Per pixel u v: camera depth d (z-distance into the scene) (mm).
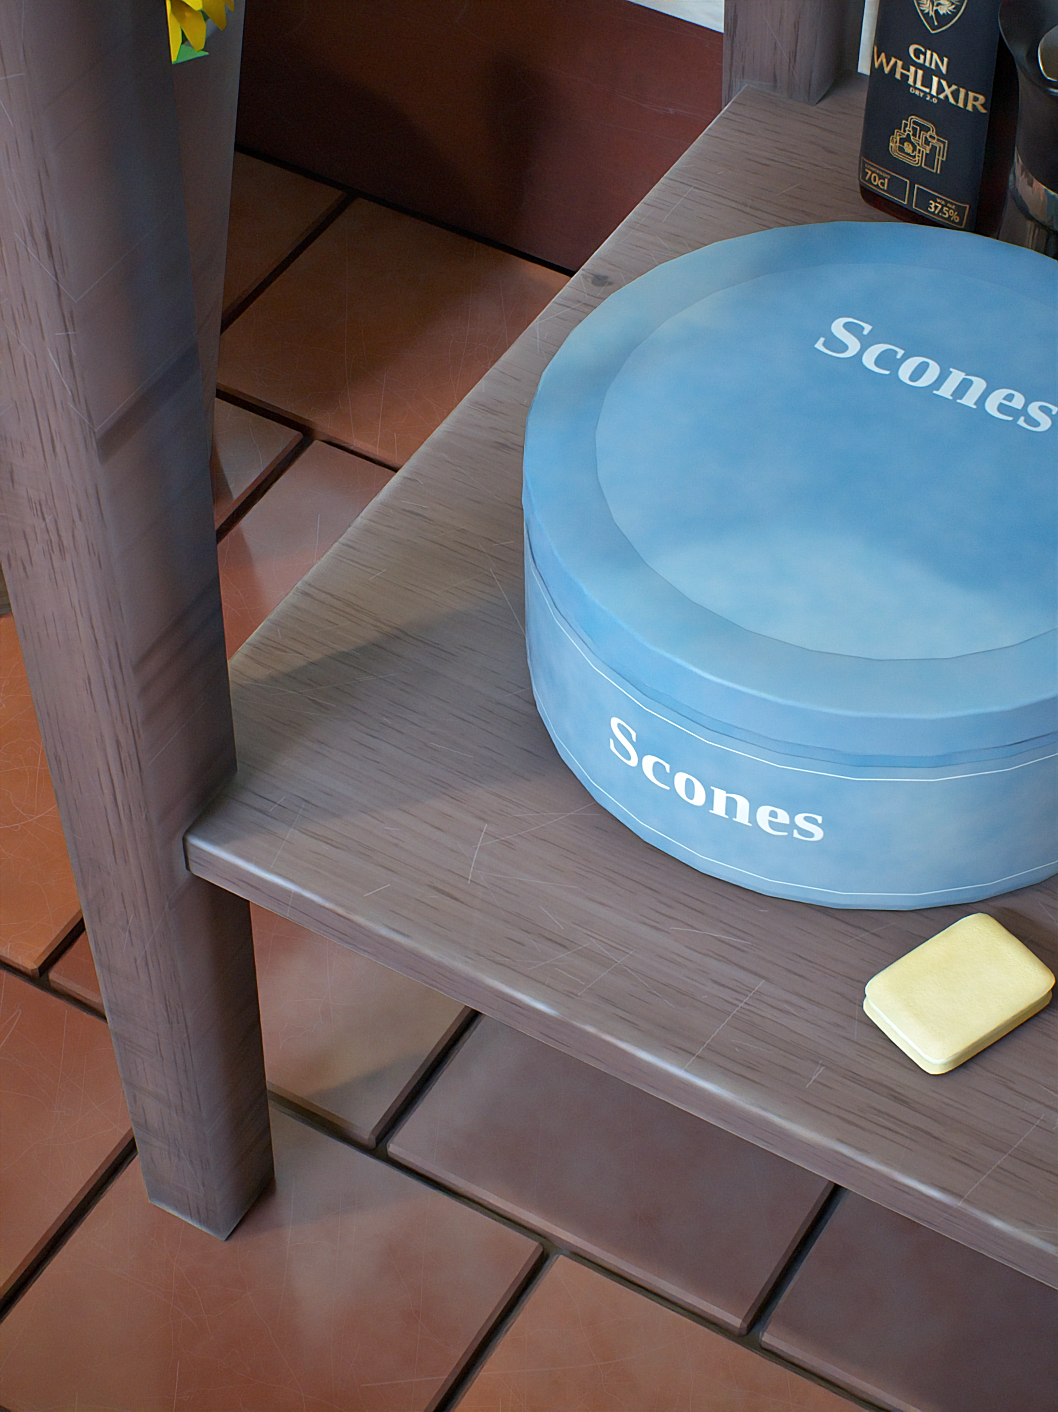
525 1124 1089
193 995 950
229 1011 980
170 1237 1058
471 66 1356
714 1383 1019
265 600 1267
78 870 925
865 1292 1042
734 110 1131
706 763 847
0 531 815
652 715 849
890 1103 830
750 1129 838
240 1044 1000
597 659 856
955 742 820
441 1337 1031
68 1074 1105
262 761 915
